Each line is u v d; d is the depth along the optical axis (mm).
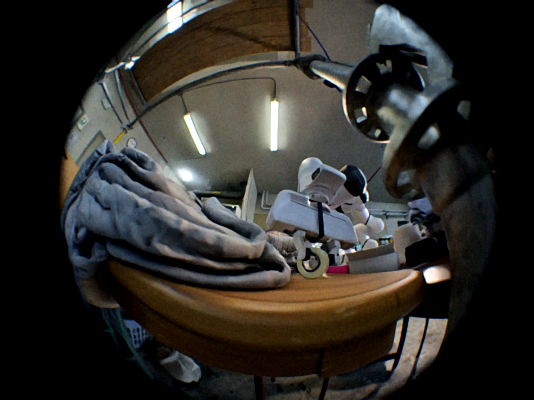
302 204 245
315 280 151
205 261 69
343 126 2209
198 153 2972
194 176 3856
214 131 2428
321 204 243
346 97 89
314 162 345
